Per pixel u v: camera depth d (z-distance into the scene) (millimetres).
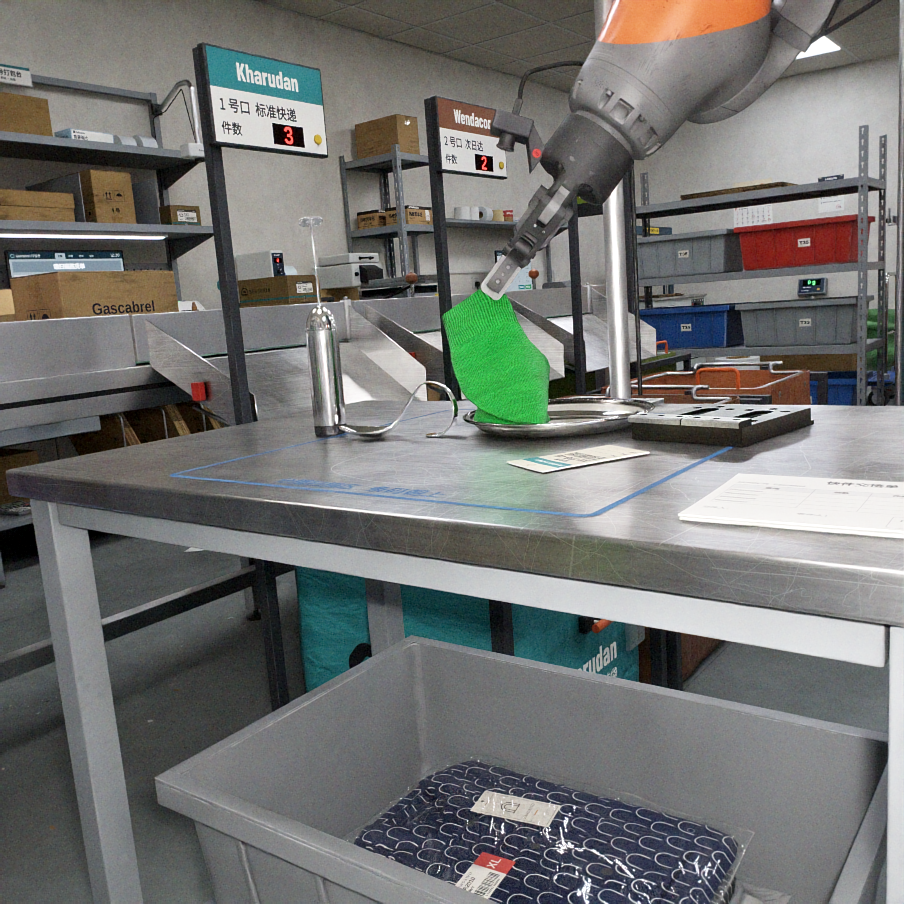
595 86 762
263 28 4886
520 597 510
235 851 824
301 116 1609
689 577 425
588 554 457
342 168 5391
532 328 2518
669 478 576
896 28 6318
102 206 3725
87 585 843
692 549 423
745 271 4581
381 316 2144
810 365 5907
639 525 468
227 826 789
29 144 3545
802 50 782
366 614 1514
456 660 1102
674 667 1829
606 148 771
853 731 837
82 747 854
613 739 982
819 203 7614
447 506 544
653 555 435
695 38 738
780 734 871
